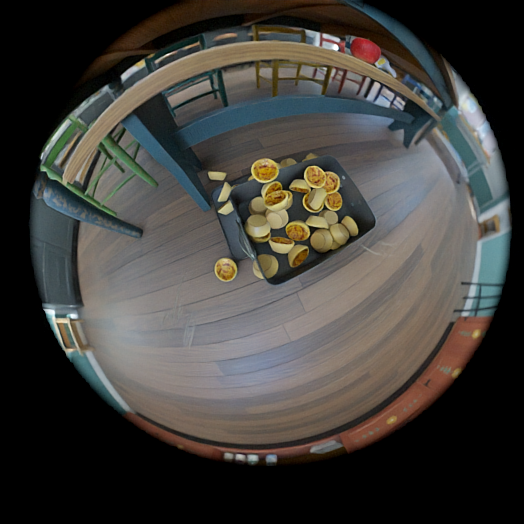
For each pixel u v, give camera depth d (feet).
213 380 0.927
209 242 1.467
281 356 1.095
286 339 1.165
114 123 0.236
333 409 0.634
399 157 1.975
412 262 1.355
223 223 1.527
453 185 2.034
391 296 1.242
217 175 1.503
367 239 1.473
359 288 1.308
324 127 2.059
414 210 1.605
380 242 1.459
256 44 0.243
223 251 1.441
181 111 2.435
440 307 0.995
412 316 1.091
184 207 1.591
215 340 1.142
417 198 1.683
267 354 1.105
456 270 1.161
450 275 1.166
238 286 1.338
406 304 1.174
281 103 1.001
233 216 1.550
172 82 0.278
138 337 1.000
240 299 1.299
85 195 0.747
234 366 1.036
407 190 1.719
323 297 1.298
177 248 1.441
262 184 1.362
